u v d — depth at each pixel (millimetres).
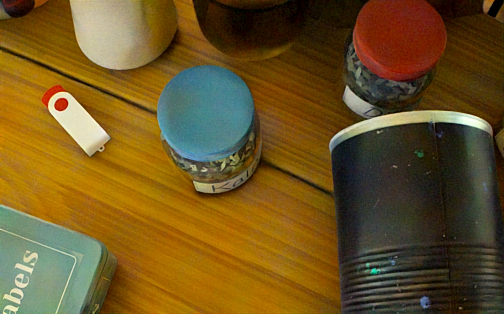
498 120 409
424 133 329
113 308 425
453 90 434
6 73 446
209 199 430
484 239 328
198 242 427
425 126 329
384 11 353
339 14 442
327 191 433
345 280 360
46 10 450
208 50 442
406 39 351
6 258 379
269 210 428
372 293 338
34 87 443
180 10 447
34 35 448
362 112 412
